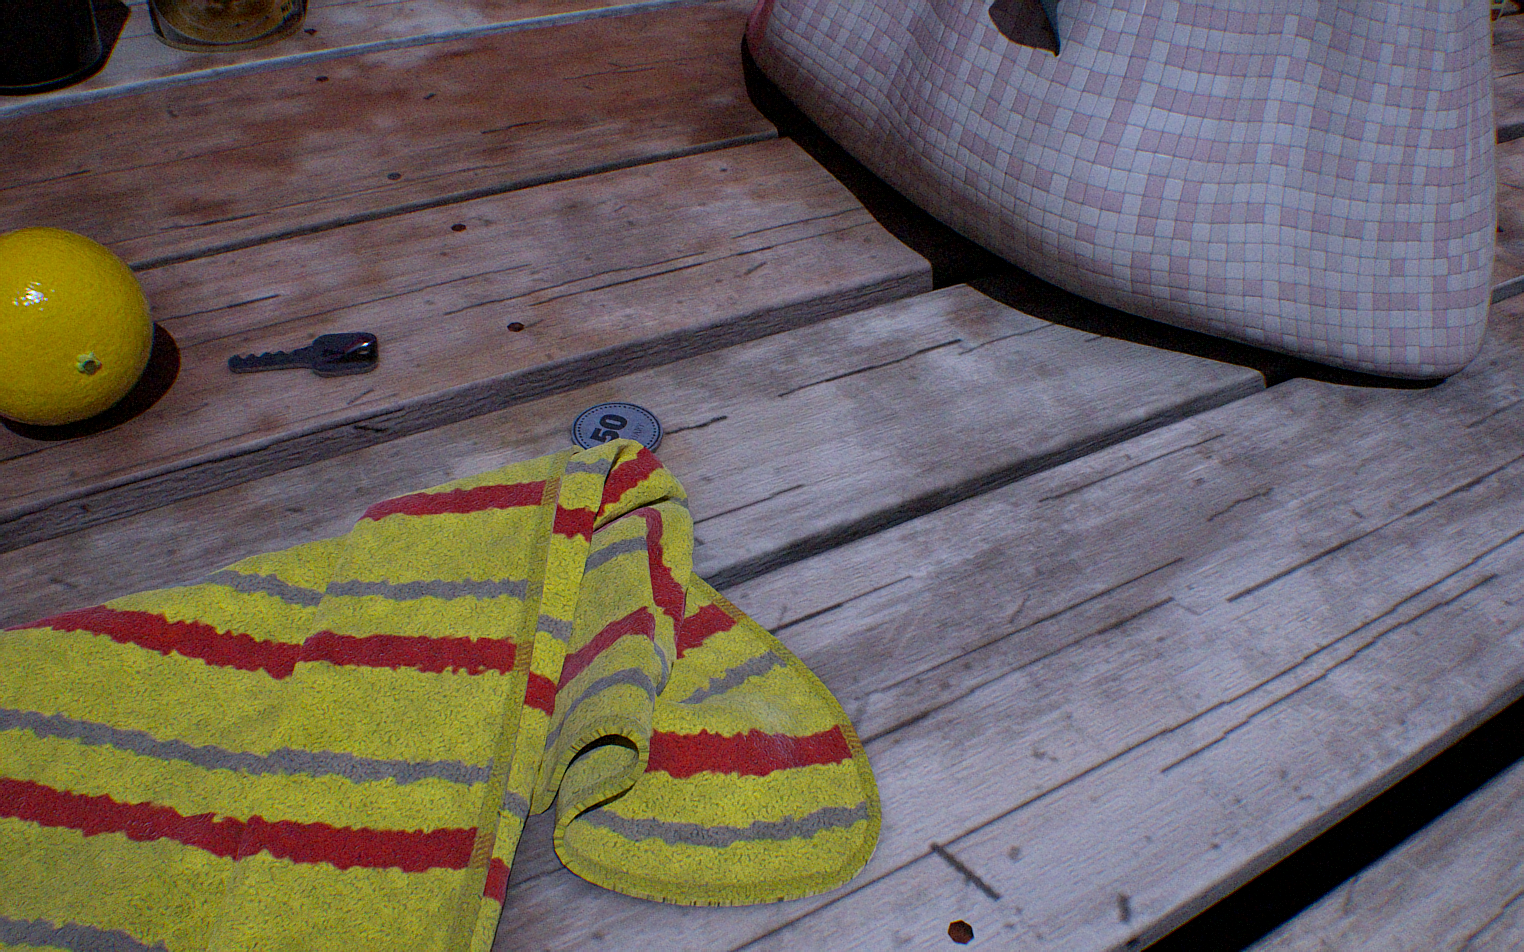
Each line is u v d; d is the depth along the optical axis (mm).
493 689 302
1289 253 429
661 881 282
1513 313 512
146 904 256
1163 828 306
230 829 275
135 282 377
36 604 332
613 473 360
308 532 361
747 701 316
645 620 303
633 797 297
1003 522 387
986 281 493
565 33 648
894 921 282
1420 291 437
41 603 332
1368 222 421
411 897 267
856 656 341
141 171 511
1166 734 329
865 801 303
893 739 321
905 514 398
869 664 340
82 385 363
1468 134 420
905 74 477
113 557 347
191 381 409
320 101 570
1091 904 289
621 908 280
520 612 316
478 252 481
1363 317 435
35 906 255
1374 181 416
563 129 564
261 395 406
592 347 441
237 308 442
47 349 351
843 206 530
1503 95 707
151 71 585
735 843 291
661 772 295
